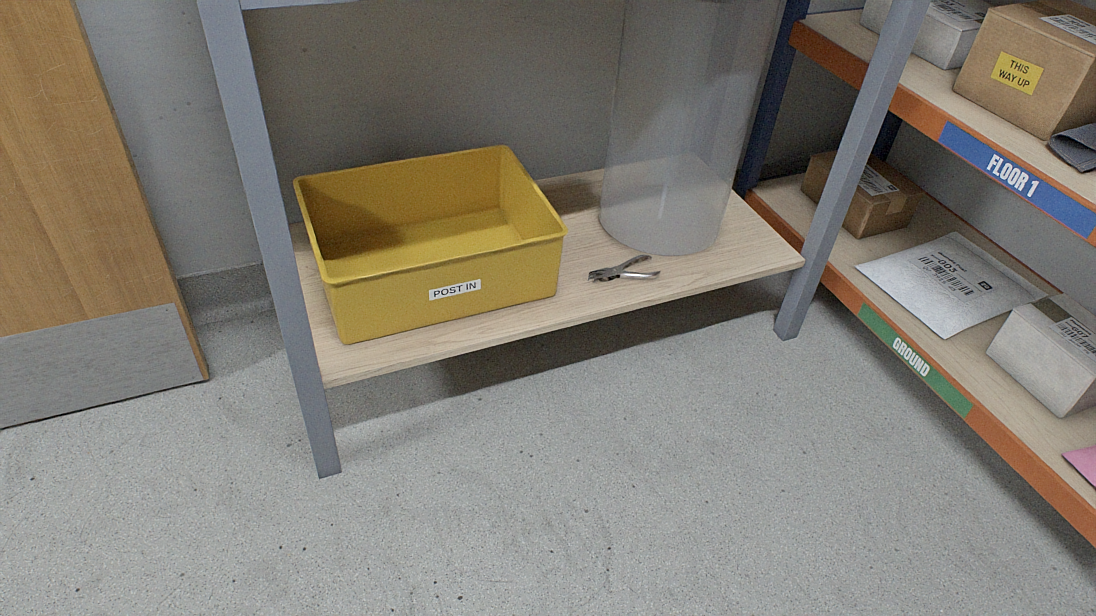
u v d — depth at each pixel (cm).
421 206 146.0
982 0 164.0
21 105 99.5
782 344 162.6
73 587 111.3
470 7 137.4
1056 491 123.4
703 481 134.1
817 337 165.1
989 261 166.2
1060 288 162.3
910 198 167.9
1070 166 116.3
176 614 109.5
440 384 146.6
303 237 143.3
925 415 150.1
